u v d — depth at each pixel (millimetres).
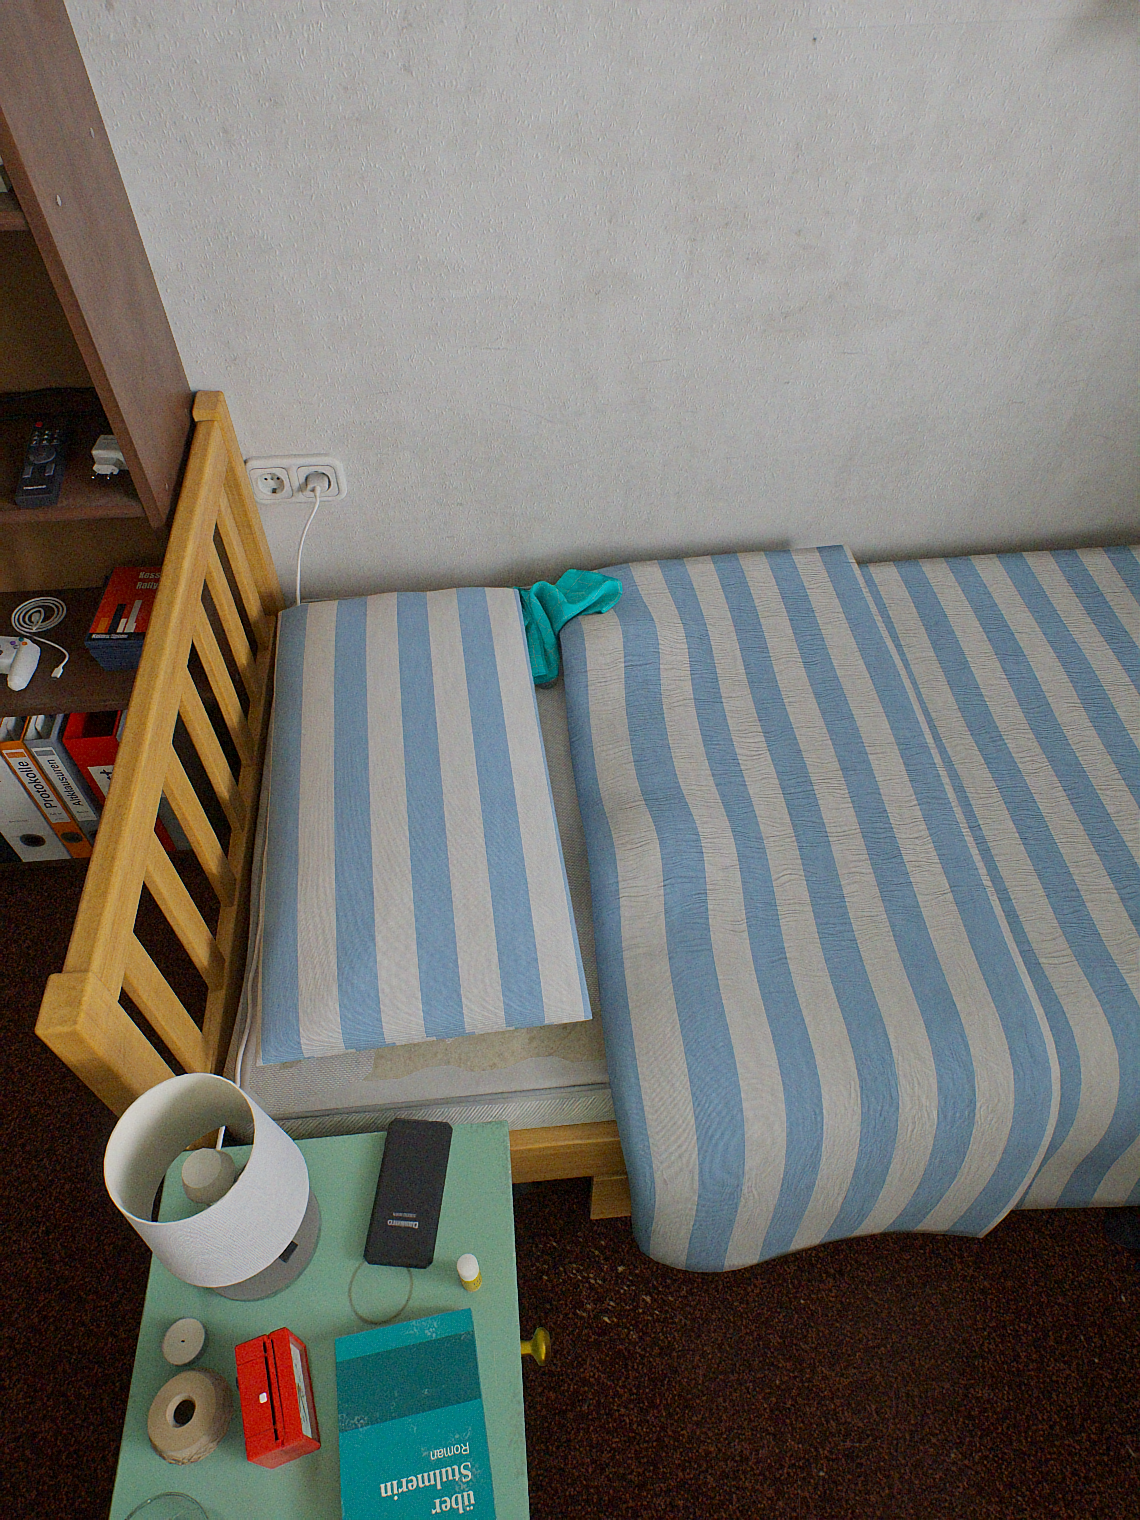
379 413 1490
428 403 1484
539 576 1762
